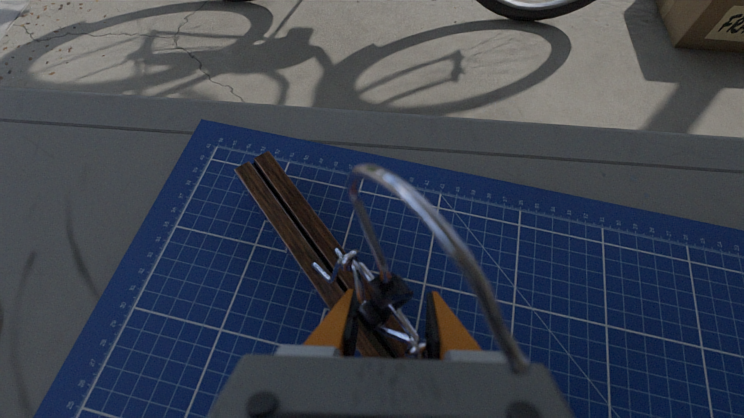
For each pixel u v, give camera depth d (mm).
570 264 230
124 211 243
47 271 224
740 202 256
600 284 225
